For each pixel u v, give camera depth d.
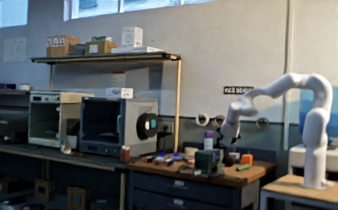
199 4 2.916
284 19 2.555
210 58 2.859
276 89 1.853
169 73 3.062
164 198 2.191
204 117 2.881
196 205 2.075
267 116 2.613
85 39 3.589
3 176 4.283
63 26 3.759
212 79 2.848
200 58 2.906
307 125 1.736
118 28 3.364
